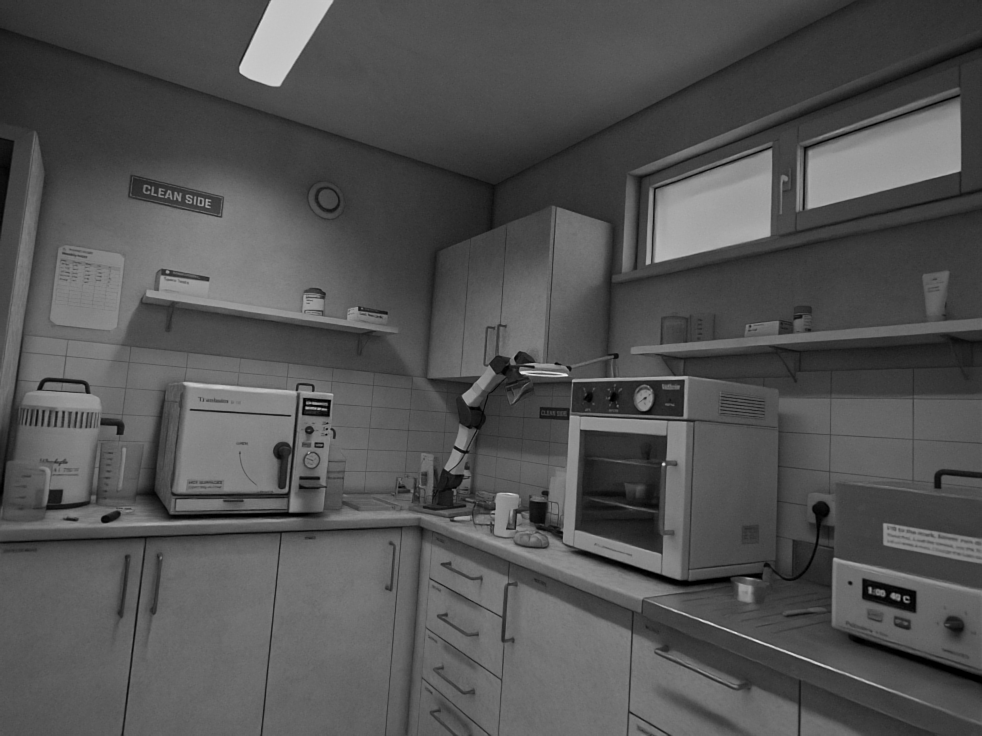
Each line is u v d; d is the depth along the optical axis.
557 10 1.887
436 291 3.049
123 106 2.379
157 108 2.443
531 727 1.690
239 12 2.004
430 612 2.216
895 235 1.600
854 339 1.515
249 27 2.080
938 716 0.903
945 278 1.411
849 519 1.195
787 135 1.949
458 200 3.184
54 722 1.702
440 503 2.426
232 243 2.574
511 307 2.481
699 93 2.199
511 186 3.171
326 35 2.094
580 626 1.574
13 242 1.809
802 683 1.095
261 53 2.139
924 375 1.504
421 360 3.029
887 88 1.730
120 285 2.345
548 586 1.695
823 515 1.624
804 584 1.629
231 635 1.957
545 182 2.925
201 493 1.936
